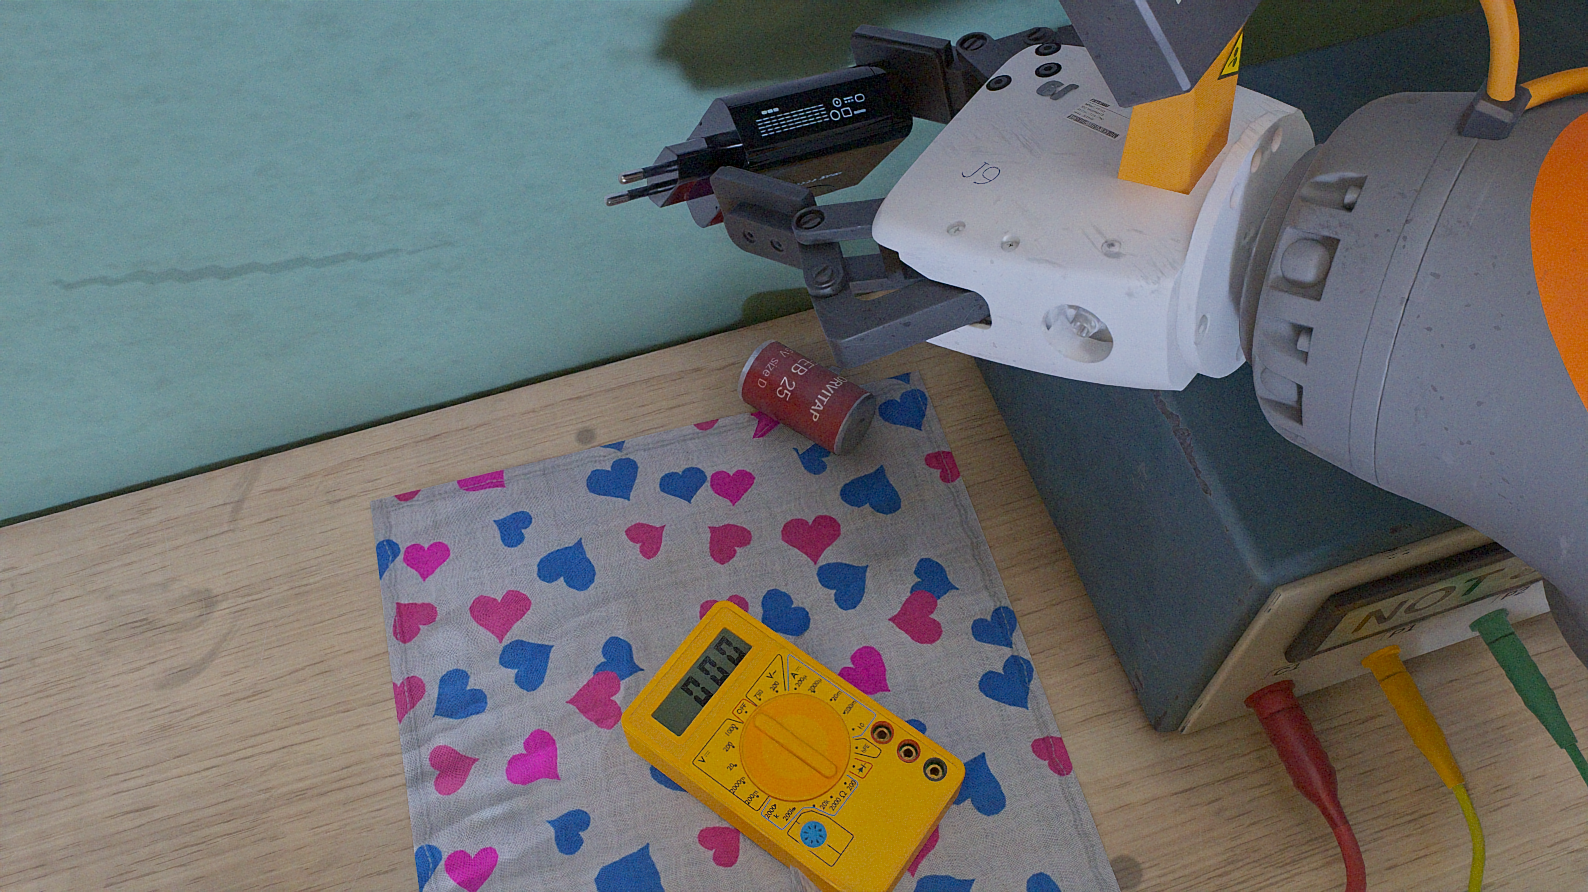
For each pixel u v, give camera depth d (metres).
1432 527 0.443
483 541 0.621
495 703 0.582
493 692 0.584
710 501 0.632
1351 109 0.536
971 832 0.553
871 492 0.634
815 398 0.623
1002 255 0.375
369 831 0.555
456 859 0.548
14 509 0.629
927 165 0.408
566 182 0.568
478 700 0.582
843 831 0.527
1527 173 0.299
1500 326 0.294
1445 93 0.336
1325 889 0.542
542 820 0.556
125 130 0.477
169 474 0.644
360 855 0.550
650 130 0.559
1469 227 0.301
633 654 0.593
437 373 0.646
